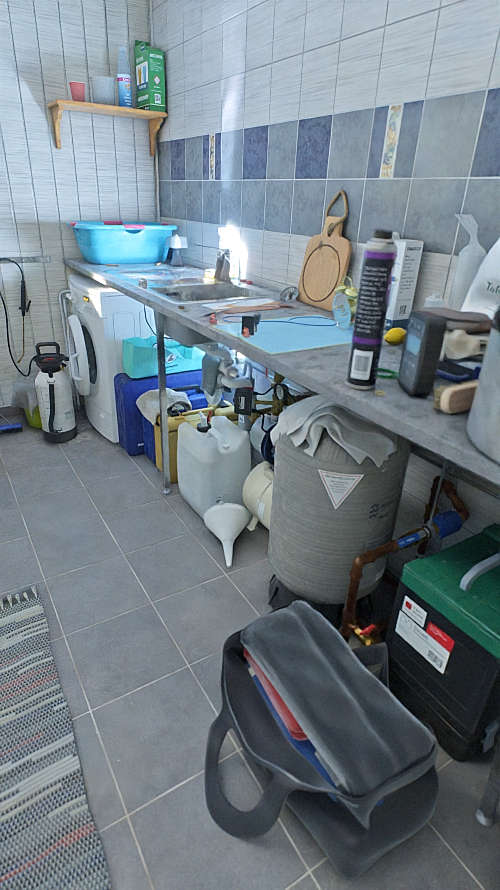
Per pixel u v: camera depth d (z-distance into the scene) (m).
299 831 1.123
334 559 1.456
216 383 2.266
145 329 2.608
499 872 1.068
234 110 2.184
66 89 2.578
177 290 2.177
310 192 1.880
